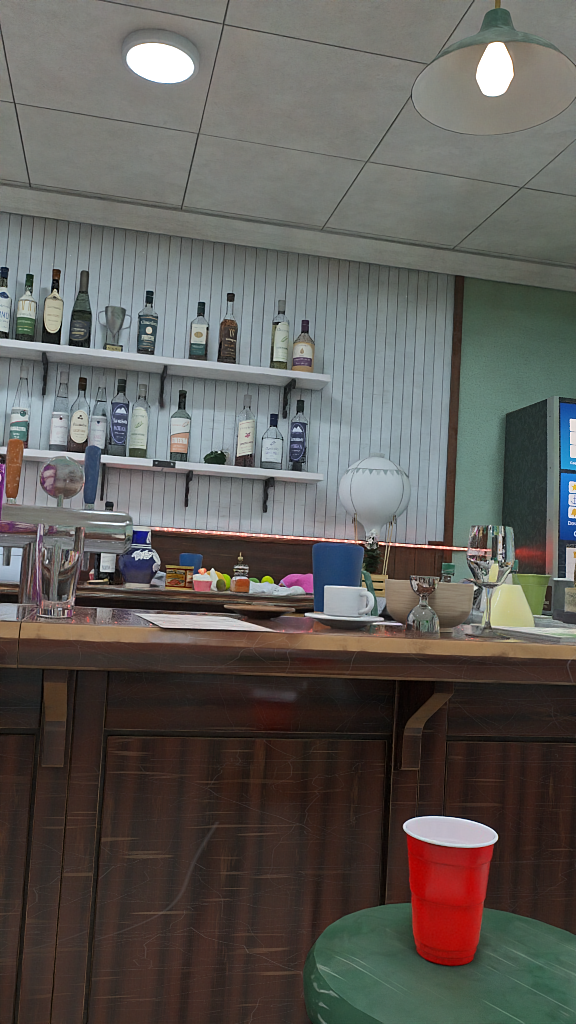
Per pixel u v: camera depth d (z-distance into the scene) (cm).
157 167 313.3
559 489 335.2
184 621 119.3
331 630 120.4
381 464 340.0
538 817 137.7
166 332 351.5
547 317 390.0
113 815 123.4
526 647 117.1
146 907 123.7
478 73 143.0
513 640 121.6
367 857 131.2
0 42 242.5
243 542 351.4
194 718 125.9
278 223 357.3
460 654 114.1
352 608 124.5
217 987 125.2
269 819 128.3
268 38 233.6
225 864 126.5
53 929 119.8
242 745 128.0
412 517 370.2
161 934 123.9
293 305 364.0
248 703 127.8
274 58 242.5
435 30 226.1
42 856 120.1
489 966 83.0
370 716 131.8
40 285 341.8
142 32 232.6
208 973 125.1
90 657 103.8
